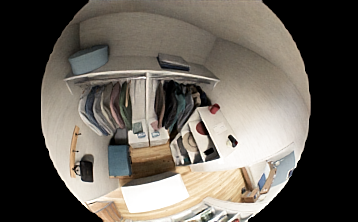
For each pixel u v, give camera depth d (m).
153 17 0.506
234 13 0.142
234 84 0.733
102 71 0.439
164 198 0.595
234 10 0.123
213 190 1.261
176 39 0.761
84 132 0.574
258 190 0.758
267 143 0.393
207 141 0.916
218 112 0.907
